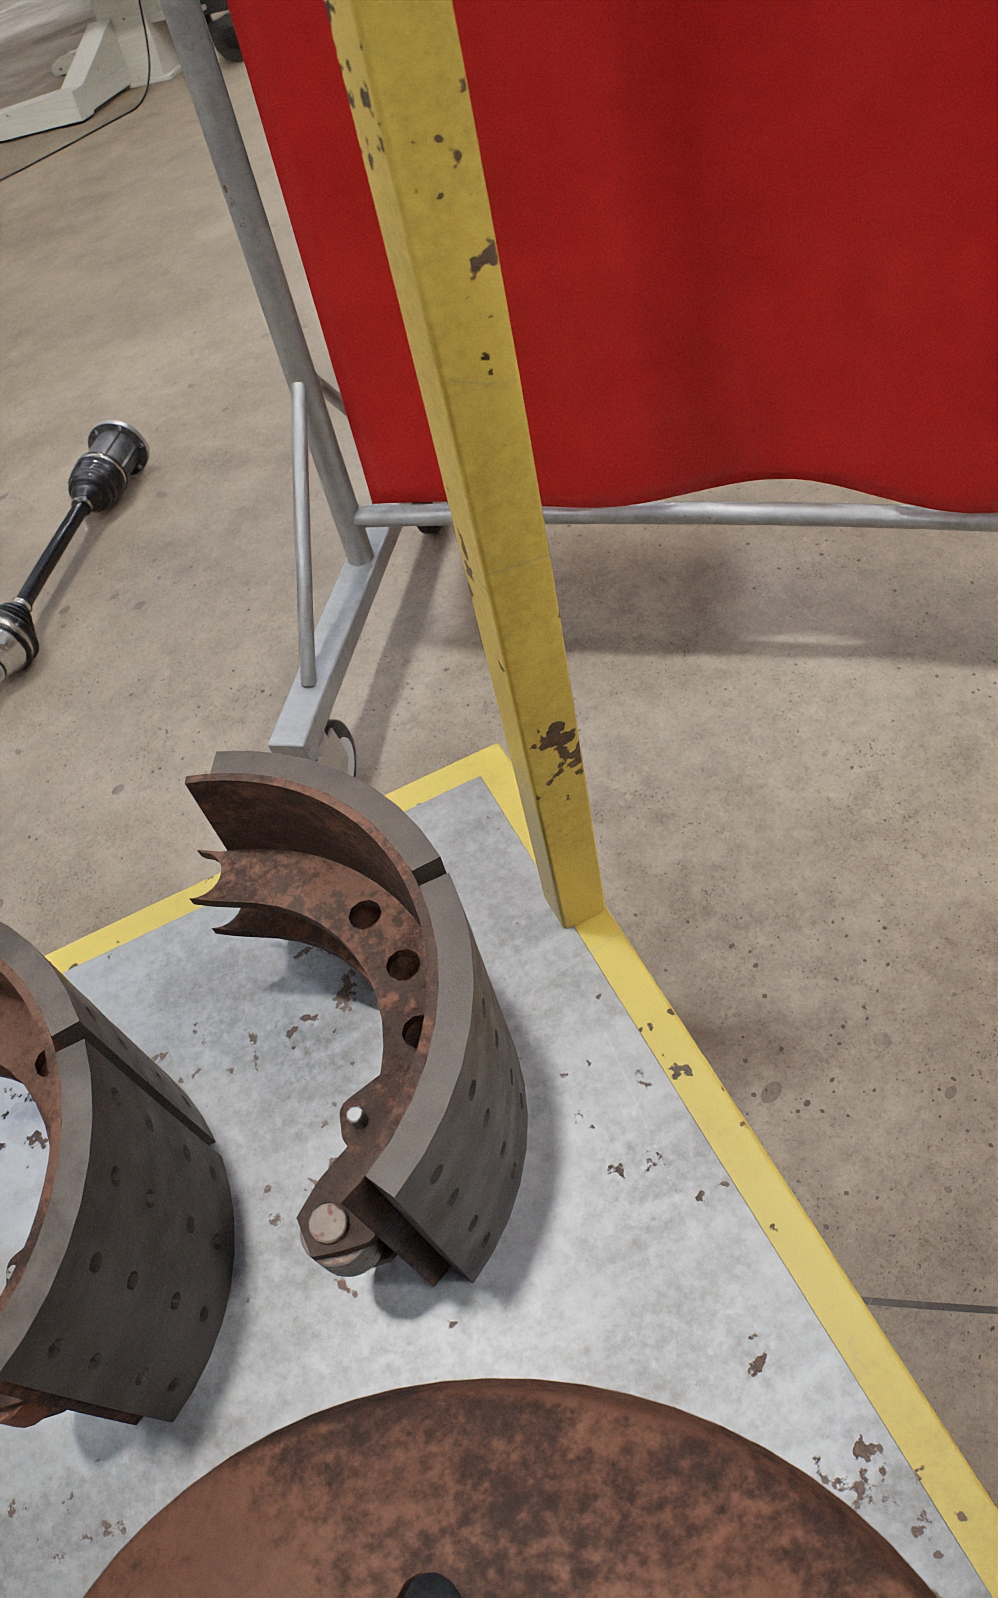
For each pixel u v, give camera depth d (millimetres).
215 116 761
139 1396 537
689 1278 591
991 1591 457
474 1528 320
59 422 1848
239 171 801
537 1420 355
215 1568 325
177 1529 345
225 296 2079
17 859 1166
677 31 667
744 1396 542
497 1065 572
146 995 781
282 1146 687
